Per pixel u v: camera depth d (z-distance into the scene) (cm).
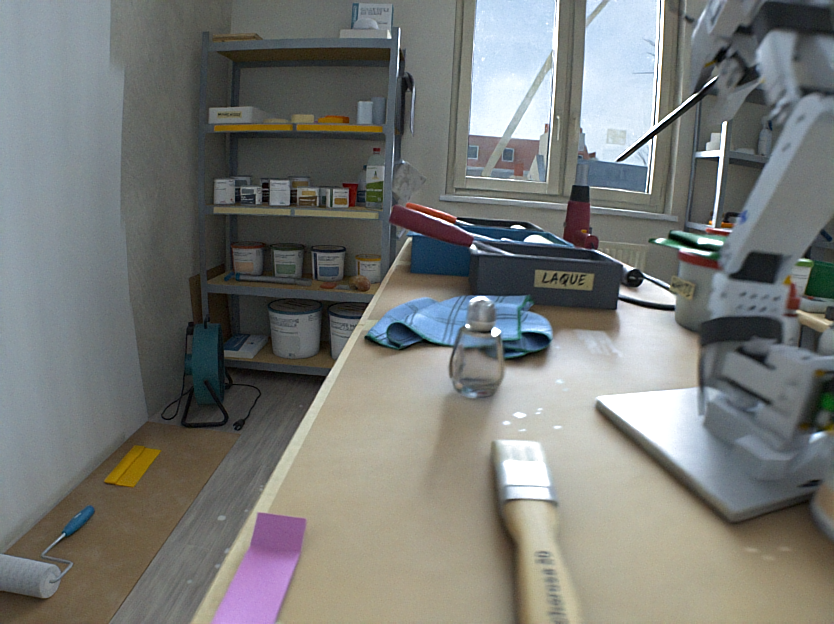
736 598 18.6
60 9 113.7
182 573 110.0
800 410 25.7
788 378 27.1
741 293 32.4
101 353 152.6
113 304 158.8
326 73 231.6
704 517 24.7
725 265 33.7
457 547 22.9
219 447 171.0
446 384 42.7
